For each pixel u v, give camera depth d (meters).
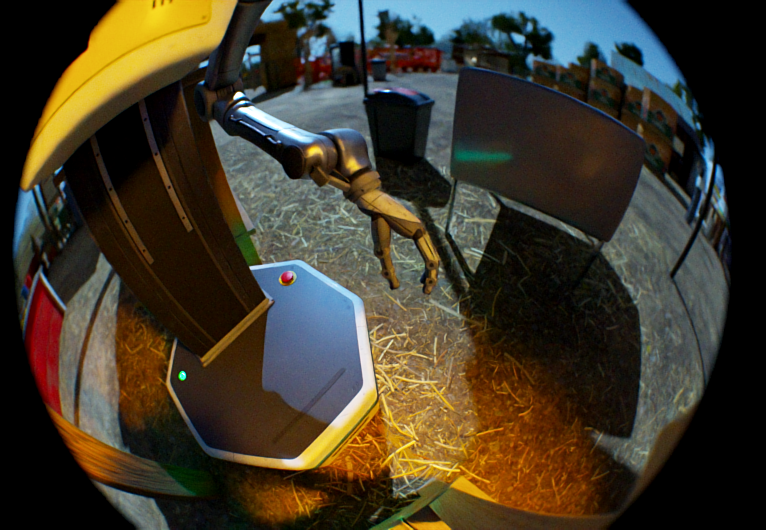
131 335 0.729
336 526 0.341
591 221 0.610
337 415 0.388
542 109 0.520
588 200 0.579
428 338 0.762
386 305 0.861
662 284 0.715
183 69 0.138
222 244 0.408
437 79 6.860
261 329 0.521
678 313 0.525
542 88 0.480
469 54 13.729
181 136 0.258
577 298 0.794
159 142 0.230
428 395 0.629
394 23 32.046
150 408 0.513
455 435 0.532
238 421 0.364
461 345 0.733
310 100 4.038
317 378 0.442
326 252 1.060
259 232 1.189
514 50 19.586
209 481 0.365
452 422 0.562
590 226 0.623
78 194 0.131
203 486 0.320
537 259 0.966
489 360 0.684
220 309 0.453
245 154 2.097
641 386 0.413
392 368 0.699
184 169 0.288
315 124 2.566
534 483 0.354
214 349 0.464
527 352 0.680
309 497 0.410
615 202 0.504
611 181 0.481
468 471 0.445
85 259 1.205
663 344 0.473
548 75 5.669
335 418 0.384
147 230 0.267
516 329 0.747
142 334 0.743
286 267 0.654
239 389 0.415
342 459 0.503
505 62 13.913
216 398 0.393
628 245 0.987
